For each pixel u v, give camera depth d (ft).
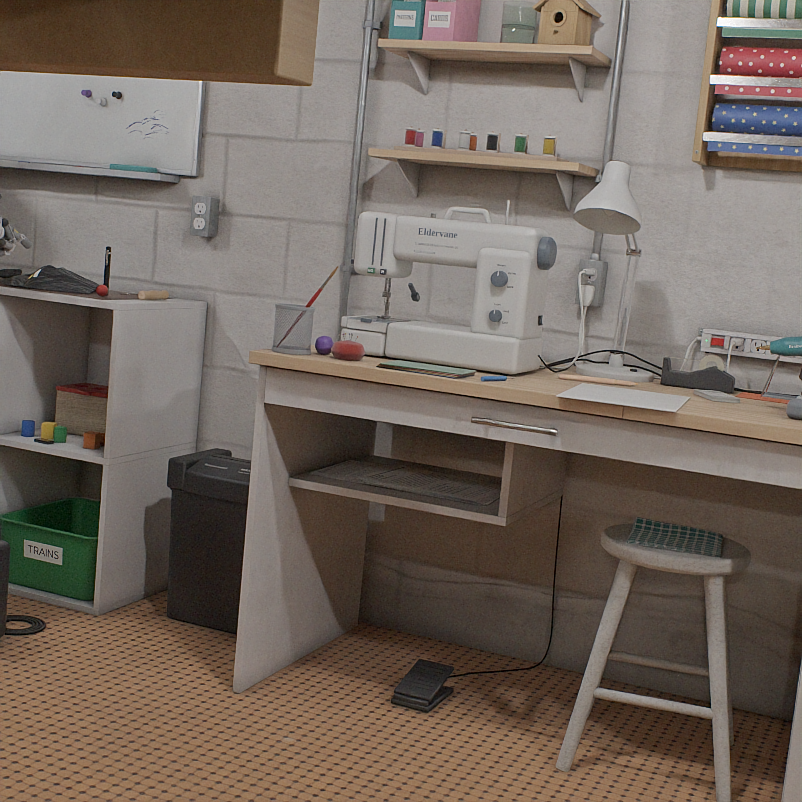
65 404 10.958
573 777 7.987
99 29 1.213
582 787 7.851
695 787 8.016
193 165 10.956
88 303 10.011
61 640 9.564
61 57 1.233
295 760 7.835
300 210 10.650
